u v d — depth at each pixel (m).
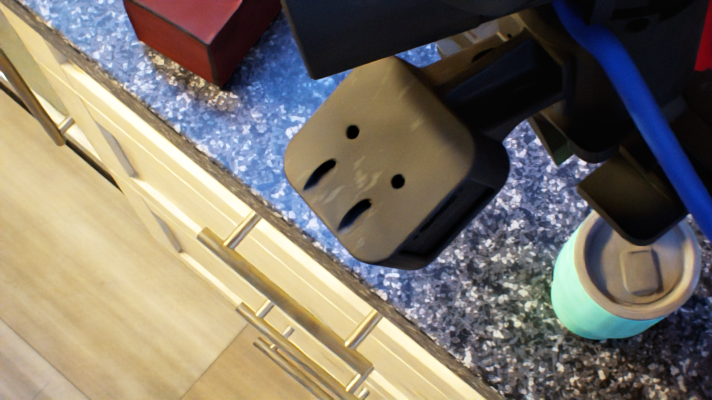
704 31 0.489
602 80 0.295
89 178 1.469
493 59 0.289
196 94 0.531
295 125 0.527
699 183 0.288
